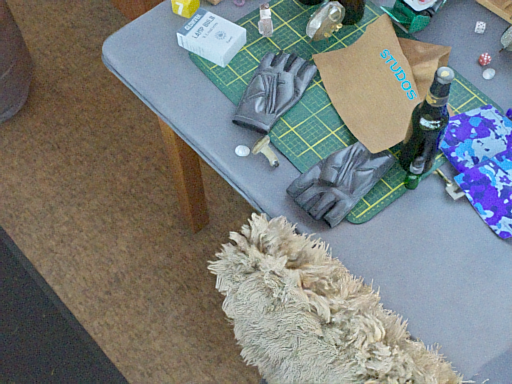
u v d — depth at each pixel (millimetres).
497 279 1072
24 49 2083
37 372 1771
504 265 1083
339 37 1322
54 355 1792
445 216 1128
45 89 2235
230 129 1226
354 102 1226
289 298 981
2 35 1925
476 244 1102
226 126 1229
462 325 1037
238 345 1798
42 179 2066
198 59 1304
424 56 1270
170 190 2035
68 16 2392
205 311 1846
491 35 1318
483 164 1144
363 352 938
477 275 1076
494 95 1247
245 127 1221
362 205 1139
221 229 1967
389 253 1098
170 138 1564
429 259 1091
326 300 980
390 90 1212
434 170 1170
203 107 1251
